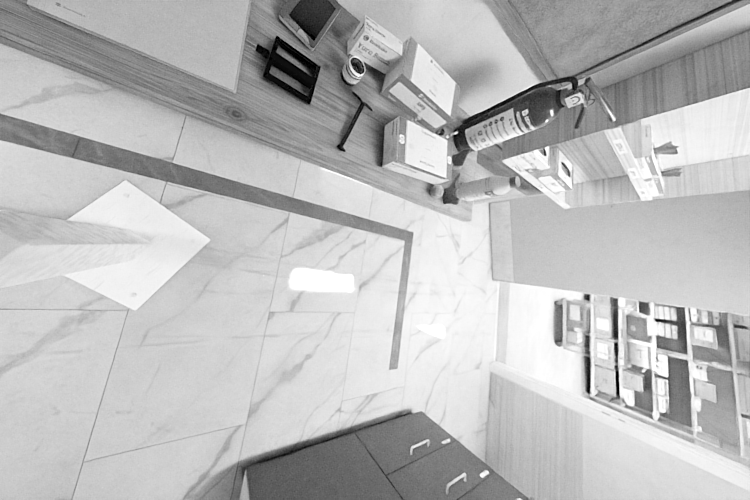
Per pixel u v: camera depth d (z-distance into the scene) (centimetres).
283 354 135.4
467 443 232.2
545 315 360.0
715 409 360.6
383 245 181.8
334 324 154.8
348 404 158.1
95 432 92.9
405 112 68.6
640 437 169.0
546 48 59.6
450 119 67.6
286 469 116.2
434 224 218.1
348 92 57.4
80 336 91.8
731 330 339.5
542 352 347.2
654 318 421.2
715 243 150.7
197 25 39.5
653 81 60.7
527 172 97.2
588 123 70.4
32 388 84.8
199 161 116.5
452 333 226.3
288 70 47.0
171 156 110.3
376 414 170.9
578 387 434.5
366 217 173.7
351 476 117.7
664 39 53.0
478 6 53.4
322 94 53.2
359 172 58.2
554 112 60.5
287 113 48.4
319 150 52.2
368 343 169.7
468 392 236.9
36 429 84.9
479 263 259.4
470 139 76.9
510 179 68.0
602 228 194.8
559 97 58.6
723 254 148.3
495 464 239.8
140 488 99.5
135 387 99.9
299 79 48.8
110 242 65.0
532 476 214.2
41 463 85.2
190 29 38.9
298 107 49.8
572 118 74.1
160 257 105.5
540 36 57.0
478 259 258.6
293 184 143.2
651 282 172.9
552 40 57.5
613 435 180.3
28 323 84.9
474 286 251.7
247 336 125.2
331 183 158.2
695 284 157.0
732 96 65.6
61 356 88.9
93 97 96.7
